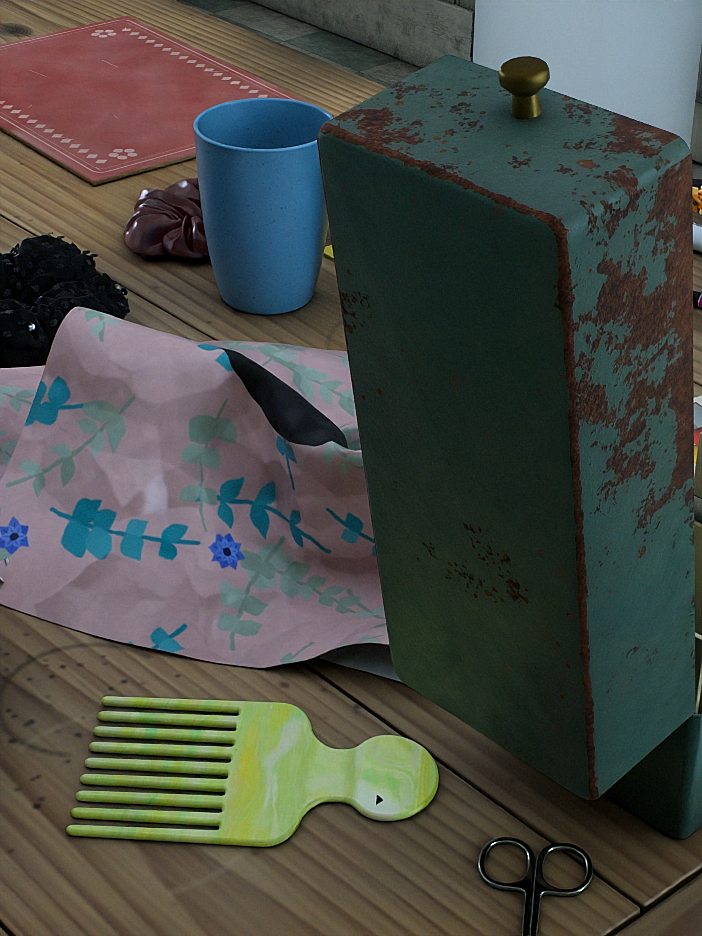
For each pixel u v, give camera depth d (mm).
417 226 601
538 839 779
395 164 593
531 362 593
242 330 1157
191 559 910
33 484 934
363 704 853
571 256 559
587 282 569
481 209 573
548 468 616
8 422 992
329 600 916
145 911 742
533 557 649
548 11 2726
